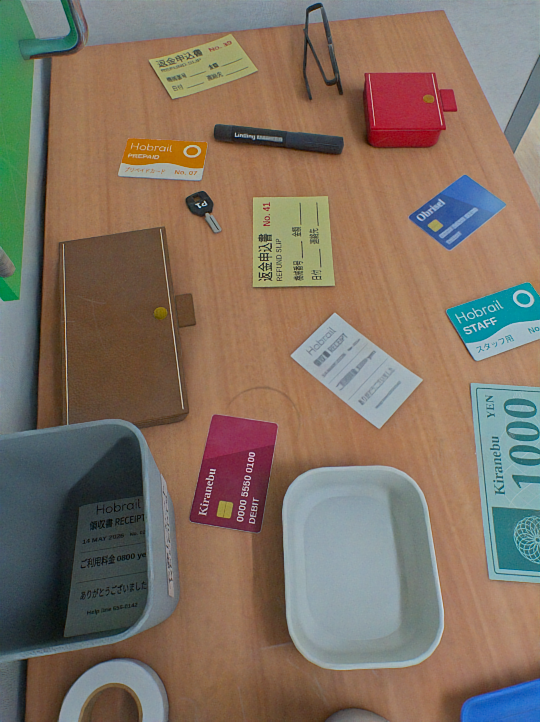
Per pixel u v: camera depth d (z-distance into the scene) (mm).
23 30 303
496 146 559
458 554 383
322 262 495
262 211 521
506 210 521
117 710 342
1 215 235
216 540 388
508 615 365
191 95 595
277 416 429
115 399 413
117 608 343
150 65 617
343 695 346
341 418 428
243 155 554
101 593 350
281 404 434
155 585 259
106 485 375
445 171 544
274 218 517
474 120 576
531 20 716
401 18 653
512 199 527
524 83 806
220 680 349
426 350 455
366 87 559
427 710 342
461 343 457
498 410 430
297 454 415
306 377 444
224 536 389
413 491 376
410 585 369
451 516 394
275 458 414
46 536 362
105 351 431
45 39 292
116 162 551
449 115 579
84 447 313
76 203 527
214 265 494
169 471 410
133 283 460
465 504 398
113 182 539
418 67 614
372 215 519
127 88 600
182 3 628
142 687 331
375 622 360
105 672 335
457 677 350
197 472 410
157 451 417
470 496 401
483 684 348
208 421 428
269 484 405
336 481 392
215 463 412
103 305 450
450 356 452
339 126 572
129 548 371
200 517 394
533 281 485
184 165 547
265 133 546
